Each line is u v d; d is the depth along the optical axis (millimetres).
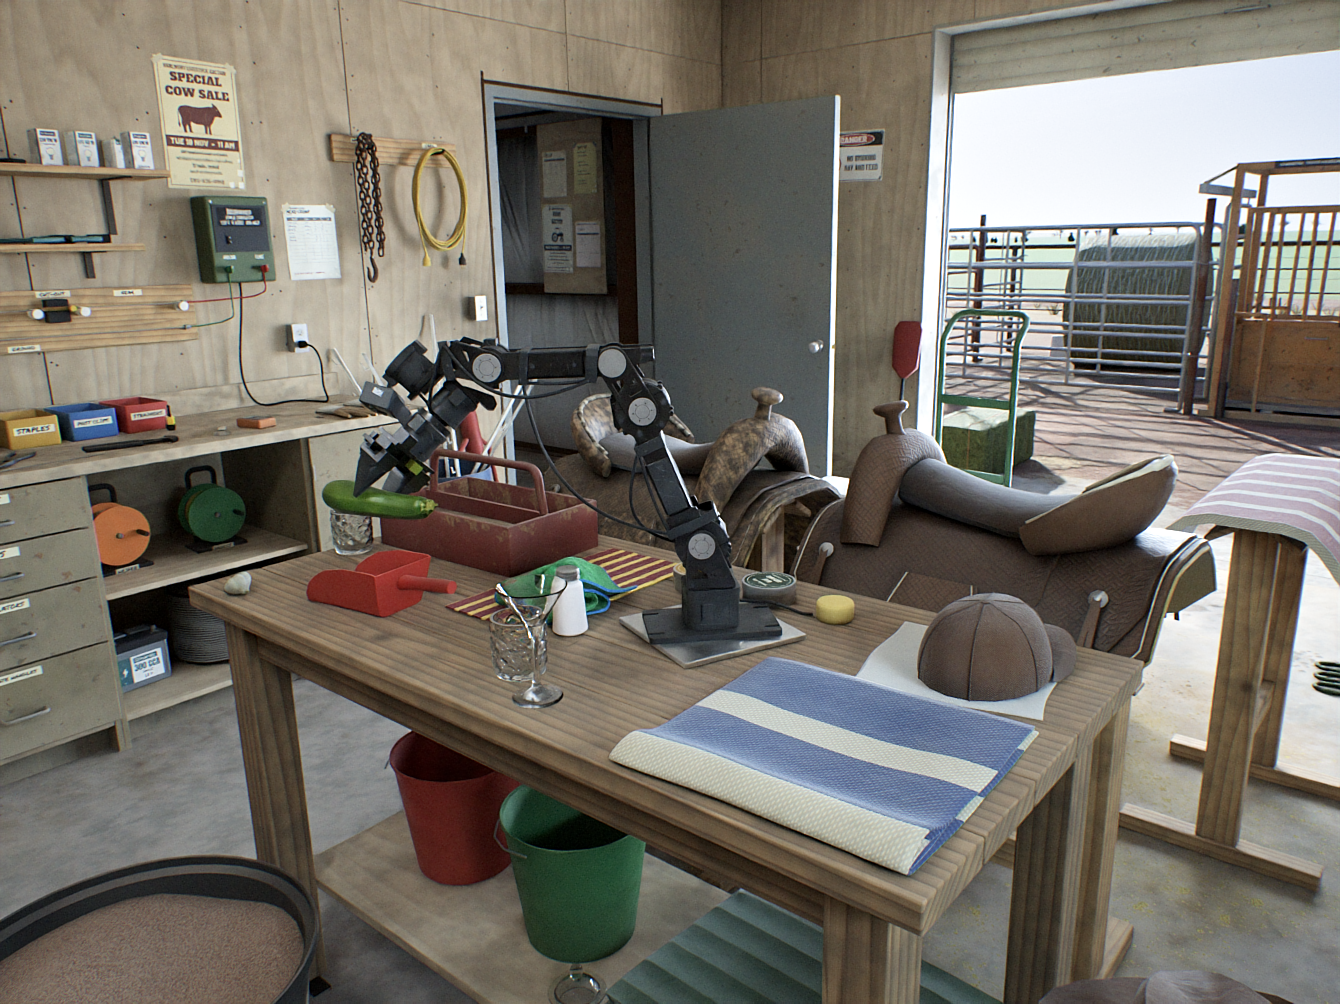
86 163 3183
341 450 3440
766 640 1545
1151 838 2509
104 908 1784
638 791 1170
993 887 2330
